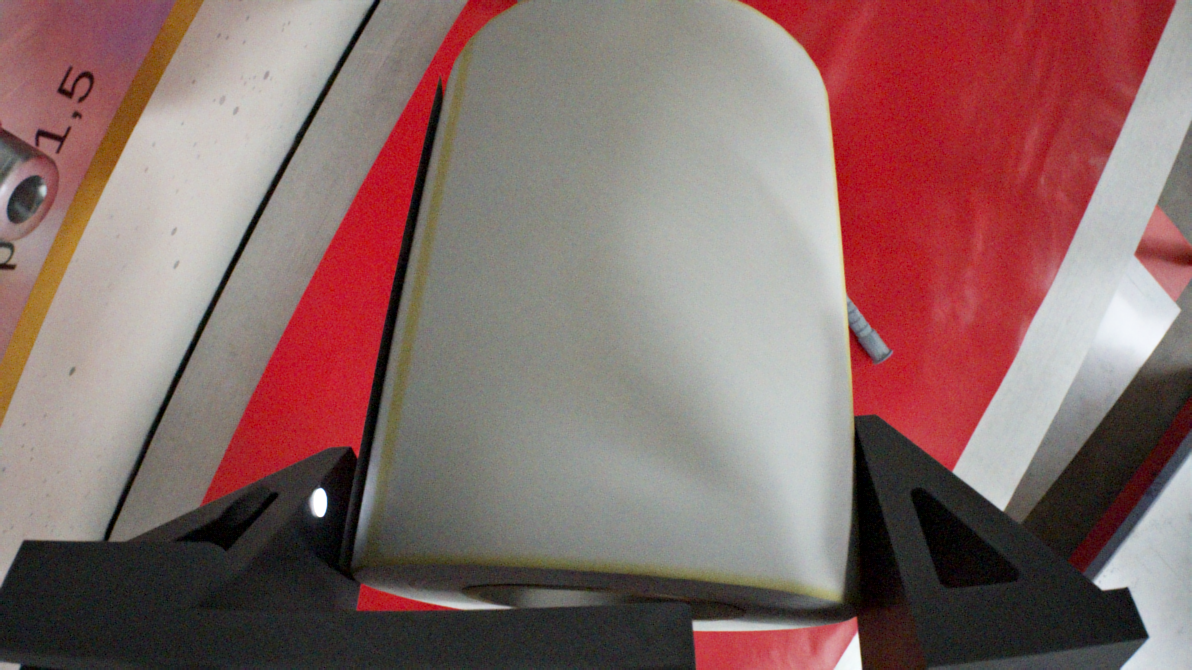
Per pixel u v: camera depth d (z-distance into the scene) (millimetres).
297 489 118
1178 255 1180
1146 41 400
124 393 348
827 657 414
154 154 274
